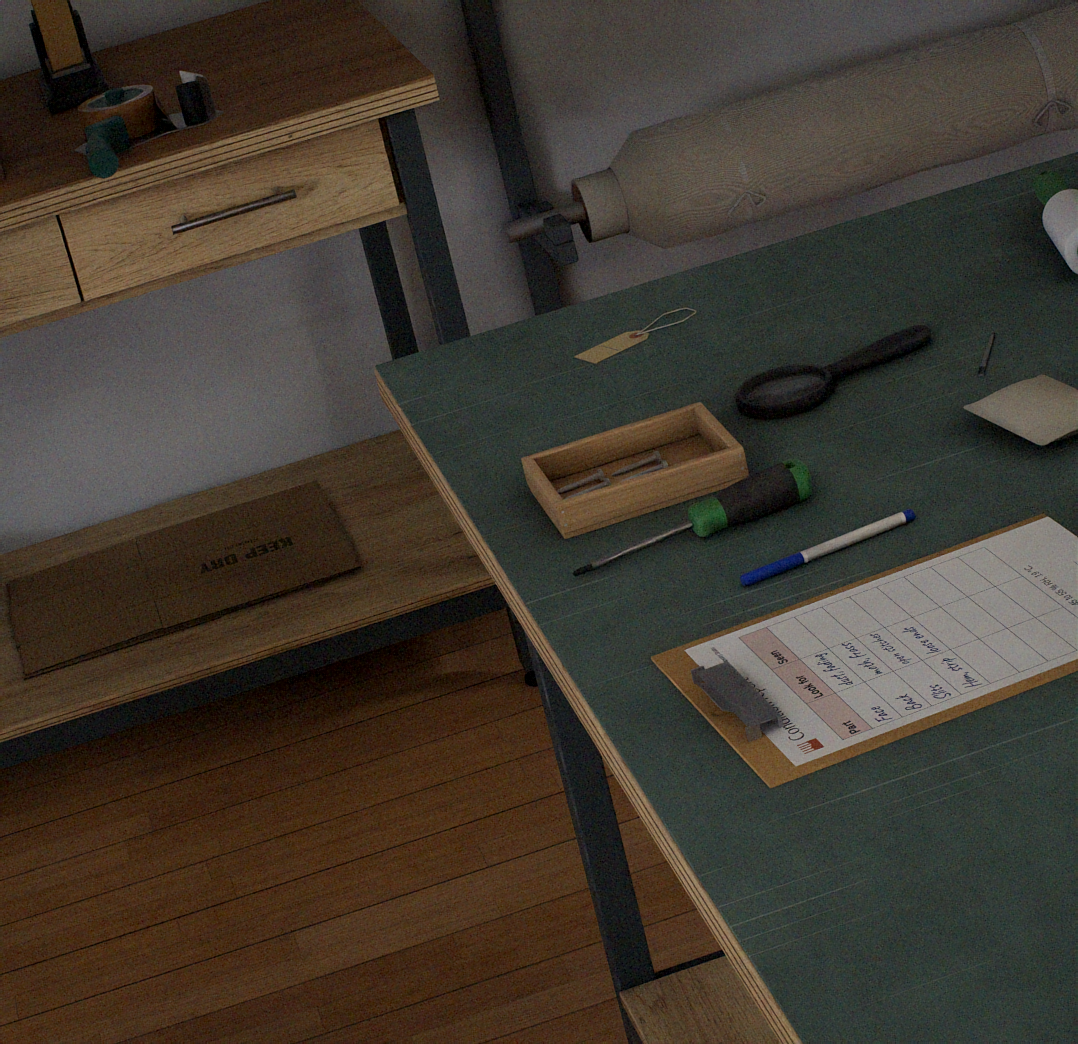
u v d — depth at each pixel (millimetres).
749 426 2427
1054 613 1991
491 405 2607
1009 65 4399
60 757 4251
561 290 4671
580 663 2098
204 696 3991
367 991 3473
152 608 4159
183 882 3822
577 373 2631
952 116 4385
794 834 1812
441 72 4500
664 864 3586
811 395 2424
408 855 3753
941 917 1688
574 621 2164
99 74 4085
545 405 2577
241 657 3982
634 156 4346
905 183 4754
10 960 3734
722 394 2505
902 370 2461
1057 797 1778
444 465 2503
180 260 3774
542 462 2396
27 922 3817
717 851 1815
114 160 3602
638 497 2305
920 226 2780
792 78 4644
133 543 4402
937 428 2334
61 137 3892
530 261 4584
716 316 2682
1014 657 1948
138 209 3737
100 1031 3525
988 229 2730
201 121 3775
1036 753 1833
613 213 4354
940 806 1802
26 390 4510
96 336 4508
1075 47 4412
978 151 4447
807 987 1654
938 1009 1604
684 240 4385
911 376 2445
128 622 4136
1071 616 1982
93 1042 3505
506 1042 3306
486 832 3762
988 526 2148
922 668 1964
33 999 3630
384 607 4011
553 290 4610
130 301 4503
